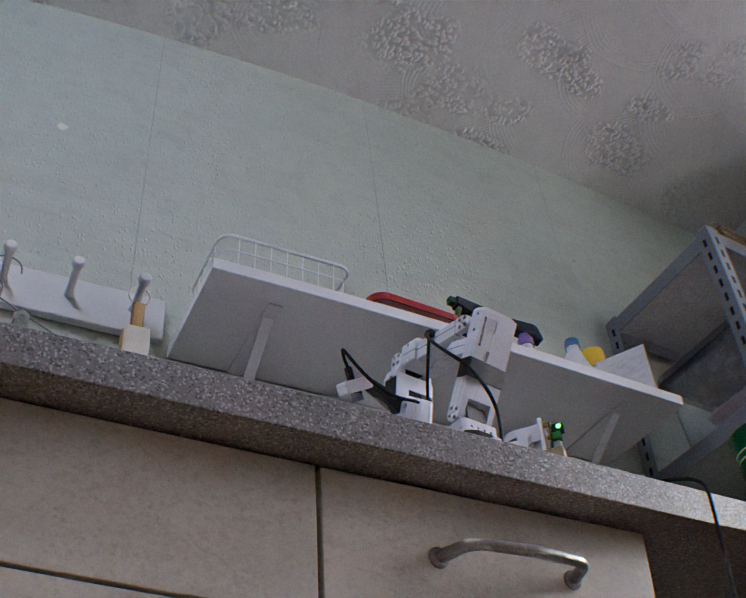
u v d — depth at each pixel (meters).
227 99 2.018
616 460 1.821
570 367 1.537
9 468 0.678
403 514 0.787
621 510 0.851
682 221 2.491
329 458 0.780
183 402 0.719
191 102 1.965
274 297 1.408
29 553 0.647
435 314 1.541
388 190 2.038
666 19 1.936
